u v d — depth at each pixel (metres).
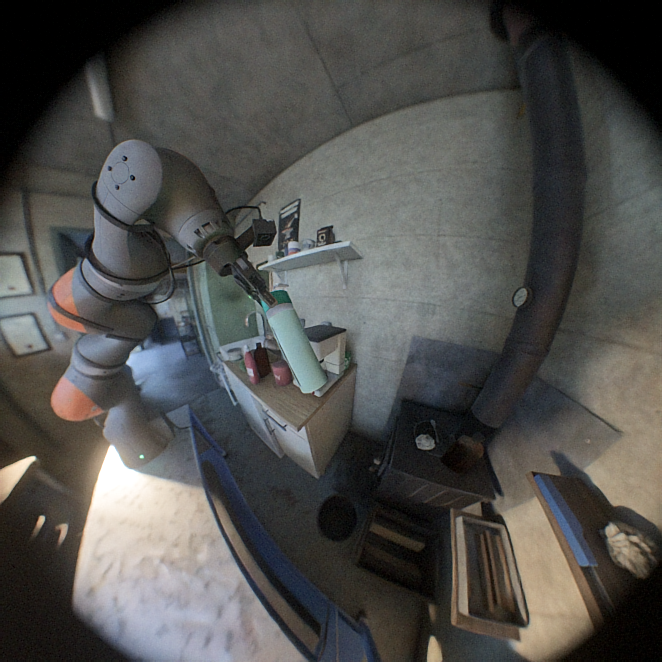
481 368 0.520
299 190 0.689
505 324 0.422
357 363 0.907
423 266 0.544
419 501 0.375
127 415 0.193
